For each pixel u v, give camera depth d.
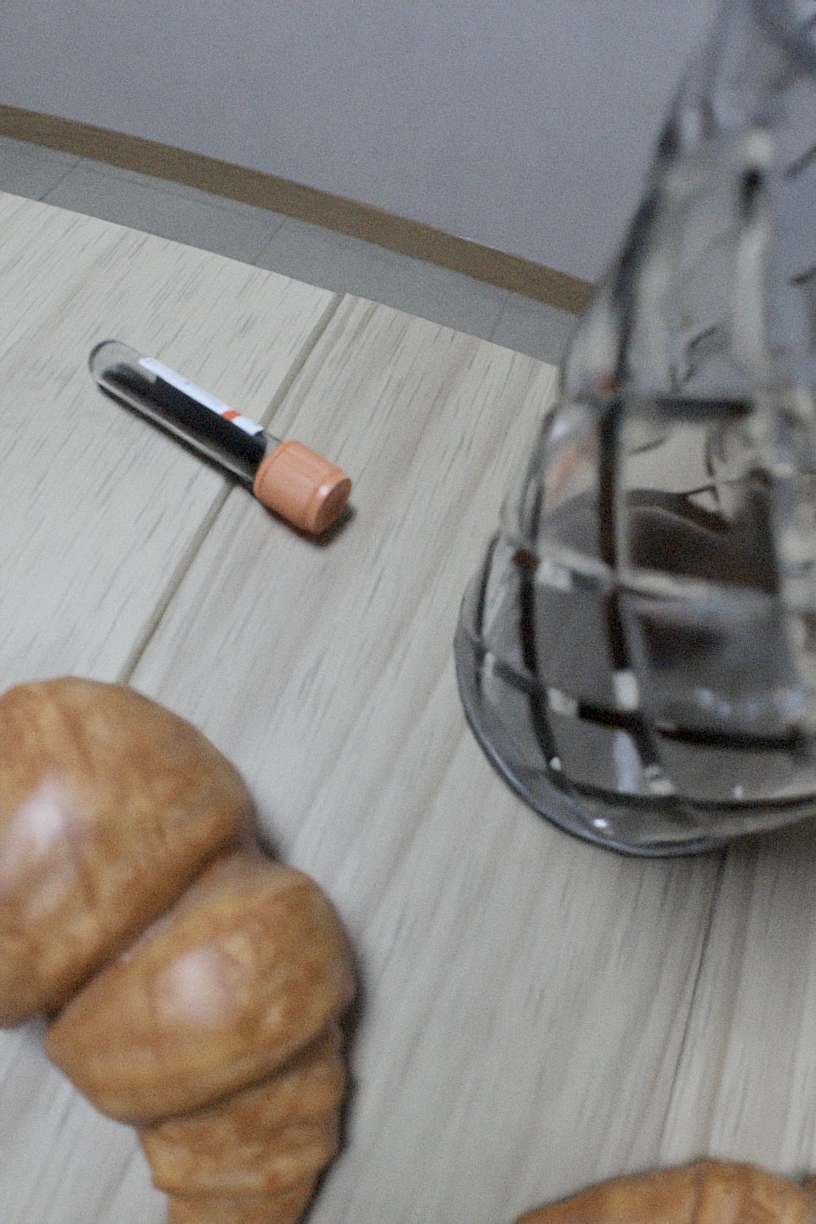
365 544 0.200
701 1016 0.164
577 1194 0.145
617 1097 0.154
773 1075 0.160
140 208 1.431
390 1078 0.150
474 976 0.161
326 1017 0.120
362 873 0.166
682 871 0.177
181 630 0.183
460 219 1.377
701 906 0.174
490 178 1.288
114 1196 0.133
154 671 0.178
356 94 1.221
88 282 0.224
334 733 0.178
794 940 0.174
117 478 0.197
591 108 1.128
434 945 0.162
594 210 1.279
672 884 0.175
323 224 1.468
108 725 0.124
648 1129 0.152
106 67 1.289
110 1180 0.134
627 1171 0.148
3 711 0.125
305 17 1.126
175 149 1.406
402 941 0.162
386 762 0.177
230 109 1.308
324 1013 0.119
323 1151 0.124
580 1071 0.156
